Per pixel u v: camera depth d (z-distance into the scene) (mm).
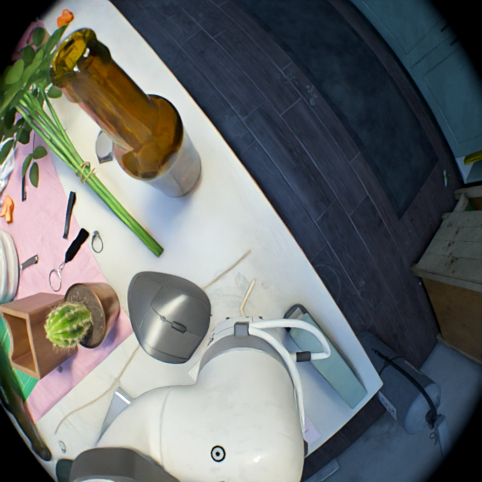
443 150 1195
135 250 299
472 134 851
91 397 302
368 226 1193
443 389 935
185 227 300
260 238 302
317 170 1182
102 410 303
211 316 298
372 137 1179
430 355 1213
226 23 1154
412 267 1183
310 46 1162
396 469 817
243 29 1157
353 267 1196
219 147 298
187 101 296
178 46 1152
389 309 1207
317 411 309
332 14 1158
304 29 1158
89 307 242
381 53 1173
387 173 1185
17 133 209
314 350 247
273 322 186
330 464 1201
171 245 300
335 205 1187
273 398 124
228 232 301
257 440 100
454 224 1005
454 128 972
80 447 304
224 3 1149
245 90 1166
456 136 987
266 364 155
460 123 904
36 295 272
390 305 1206
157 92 295
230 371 146
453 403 802
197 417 115
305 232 1187
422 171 1190
